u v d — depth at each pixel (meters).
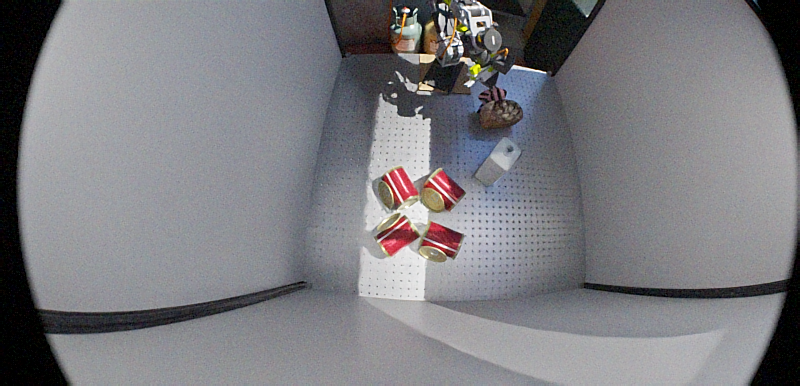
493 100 0.764
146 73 0.129
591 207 0.680
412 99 0.856
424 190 0.713
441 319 0.467
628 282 0.435
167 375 0.073
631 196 0.477
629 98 0.456
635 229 0.447
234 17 0.268
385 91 0.868
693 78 0.189
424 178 0.768
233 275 0.352
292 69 0.539
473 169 0.776
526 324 0.386
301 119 0.643
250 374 0.150
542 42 1.651
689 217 0.247
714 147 0.163
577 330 0.294
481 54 0.585
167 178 0.203
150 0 0.080
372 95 0.864
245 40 0.323
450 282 0.676
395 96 0.861
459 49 0.710
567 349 0.234
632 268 0.432
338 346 0.286
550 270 0.675
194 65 0.217
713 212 0.168
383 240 0.631
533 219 0.726
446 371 0.231
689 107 0.227
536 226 0.719
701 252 0.191
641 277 0.386
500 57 0.563
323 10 0.636
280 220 0.557
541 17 1.607
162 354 0.094
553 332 0.314
